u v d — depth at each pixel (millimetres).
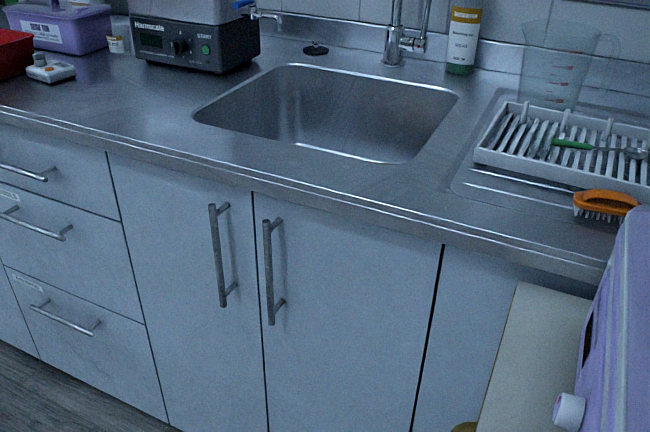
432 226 664
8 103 940
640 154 782
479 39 1113
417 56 1186
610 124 810
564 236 626
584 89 1049
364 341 854
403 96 1078
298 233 800
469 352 769
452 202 685
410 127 1101
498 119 858
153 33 1073
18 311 1376
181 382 1178
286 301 888
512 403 489
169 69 1101
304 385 983
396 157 1145
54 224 1087
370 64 1148
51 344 1386
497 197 707
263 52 1207
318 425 1028
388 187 713
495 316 717
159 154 814
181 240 929
